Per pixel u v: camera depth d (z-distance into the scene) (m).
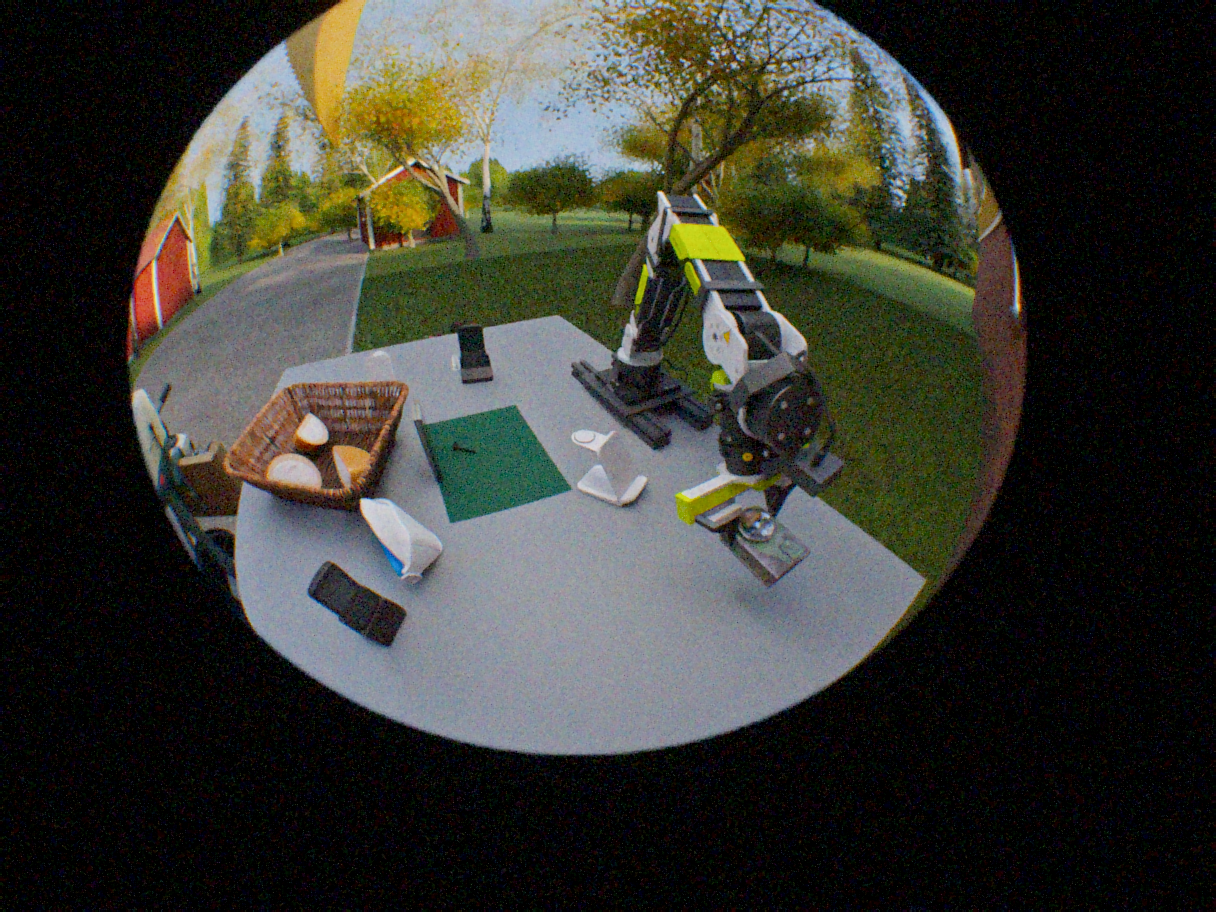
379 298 4.624
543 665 0.271
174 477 0.363
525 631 0.321
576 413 0.776
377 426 0.674
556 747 0.112
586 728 0.163
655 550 0.446
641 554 0.441
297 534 0.399
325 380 0.884
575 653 0.291
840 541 0.394
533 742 0.123
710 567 0.406
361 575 0.363
